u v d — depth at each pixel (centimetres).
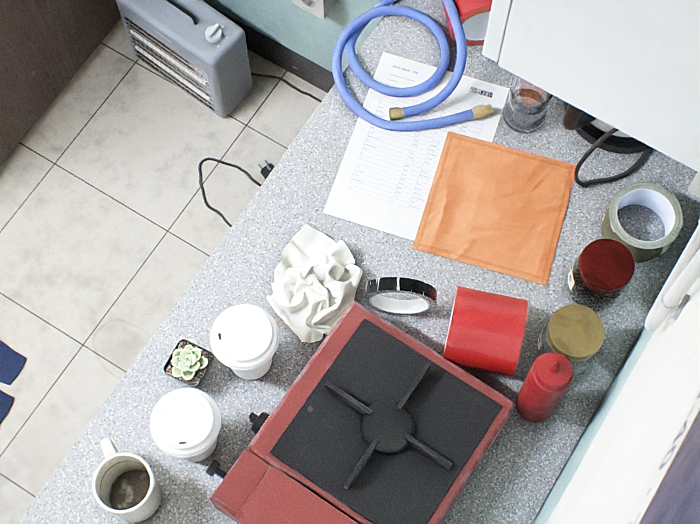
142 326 264.7
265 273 173.2
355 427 156.9
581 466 133.1
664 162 180.2
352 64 184.2
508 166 179.6
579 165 170.3
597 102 112.7
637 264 174.2
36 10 254.5
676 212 171.2
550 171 179.3
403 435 154.9
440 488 154.0
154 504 157.1
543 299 172.1
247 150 280.7
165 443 151.4
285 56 282.4
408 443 155.5
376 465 155.1
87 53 284.3
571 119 170.7
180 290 267.8
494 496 161.7
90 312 265.8
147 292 267.6
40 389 259.3
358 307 163.2
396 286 161.5
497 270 173.4
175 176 278.1
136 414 165.5
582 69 109.5
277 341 157.9
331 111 183.0
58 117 283.5
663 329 130.7
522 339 158.7
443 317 171.0
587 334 159.5
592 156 180.5
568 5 102.5
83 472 162.5
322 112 182.9
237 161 279.6
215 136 282.0
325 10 243.3
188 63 265.8
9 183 277.1
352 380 159.2
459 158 179.9
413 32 188.2
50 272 269.2
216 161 279.1
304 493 152.2
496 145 180.9
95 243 271.8
